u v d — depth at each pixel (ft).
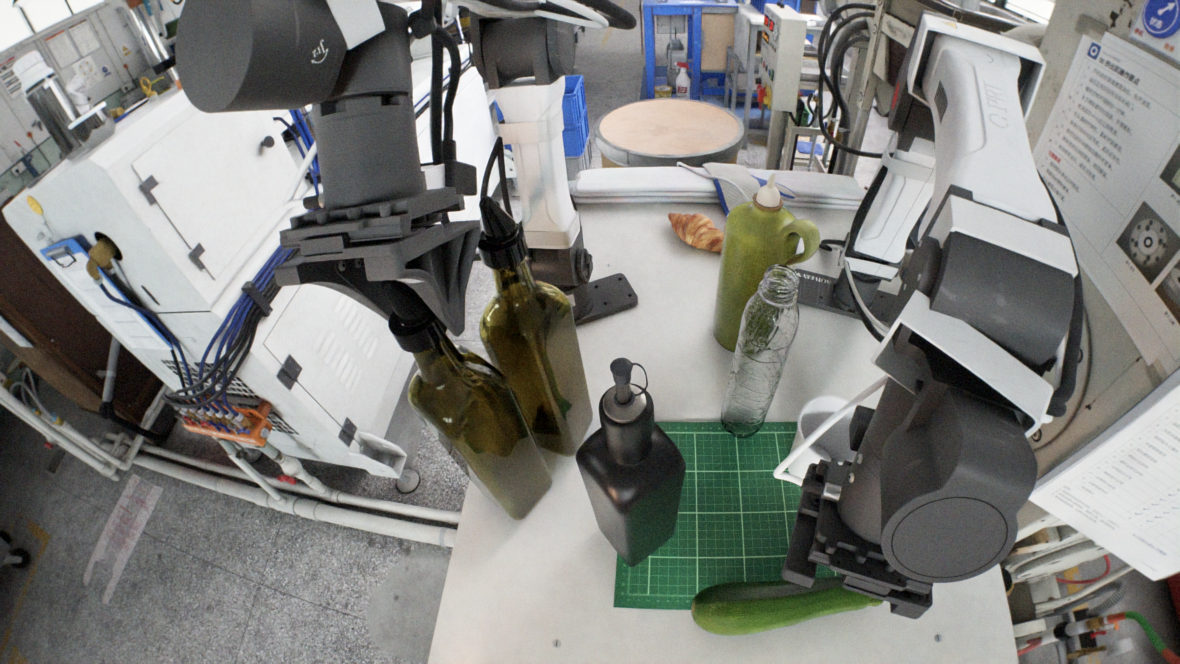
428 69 4.791
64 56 8.497
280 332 2.756
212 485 4.052
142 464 4.271
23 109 7.546
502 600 1.395
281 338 2.768
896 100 1.032
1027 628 1.802
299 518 3.976
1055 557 1.560
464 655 1.275
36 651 2.578
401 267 0.632
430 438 4.528
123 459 4.113
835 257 2.346
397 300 0.839
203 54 0.378
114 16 9.991
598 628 1.321
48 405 5.324
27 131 7.898
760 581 1.363
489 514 1.600
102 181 1.415
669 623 1.314
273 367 2.696
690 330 2.088
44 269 3.111
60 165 1.630
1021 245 0.493
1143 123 0.736
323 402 3.235
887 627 1.201
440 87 0.796
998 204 0.544
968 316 0.532
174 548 3.693
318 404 3.203
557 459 1.729
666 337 2.073
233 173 2.192
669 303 2.207
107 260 1.755
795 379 1.868
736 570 1.397
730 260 1.638
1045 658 2.460
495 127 9.452
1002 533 0.425
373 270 0.633
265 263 2.547
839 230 2.499
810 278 2.204
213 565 3.600
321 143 0.627
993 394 0.515
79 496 4.076
